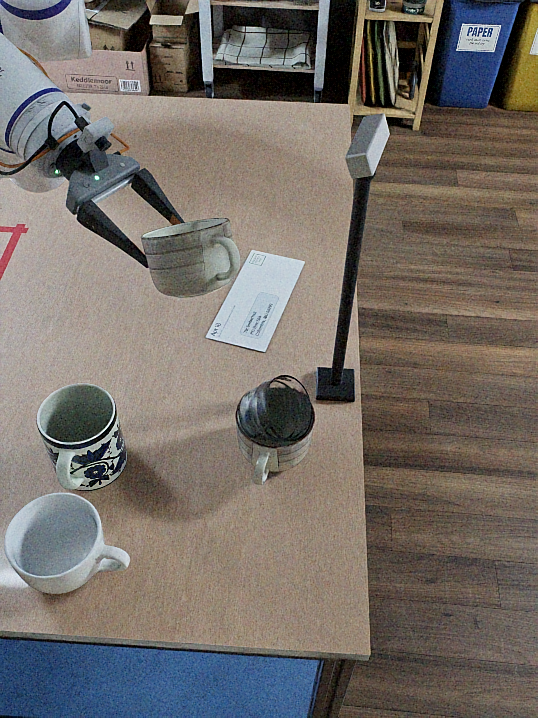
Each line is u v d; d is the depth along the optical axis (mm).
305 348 1142
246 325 1172
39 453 999
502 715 1554
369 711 1556
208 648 834
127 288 1233
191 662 1398
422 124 3244
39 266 1269
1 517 930
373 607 1714
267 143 1556
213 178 1462
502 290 2488
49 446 891
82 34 1469
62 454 876
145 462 991
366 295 2462
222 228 812
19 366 1108
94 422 1001
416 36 3489
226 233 819
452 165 3019
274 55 3269
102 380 1091
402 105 3210
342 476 979
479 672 1614
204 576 879
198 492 959
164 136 1570
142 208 1390
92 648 1414
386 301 2443
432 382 2198
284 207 1398
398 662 1627
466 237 2688
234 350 1137
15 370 1103
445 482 1954
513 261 2596
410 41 3306
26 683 1367
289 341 1152
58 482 967
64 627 834
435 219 2761
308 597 862
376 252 2621
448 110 3333
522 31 3067
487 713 1556
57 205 1393
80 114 866
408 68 3349
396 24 3366
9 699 1348
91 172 865
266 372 1106
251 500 952
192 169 1484
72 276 1252
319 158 1518
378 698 1574
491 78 3225
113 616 844
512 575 1773
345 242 1326
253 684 1371
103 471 935
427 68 2985
